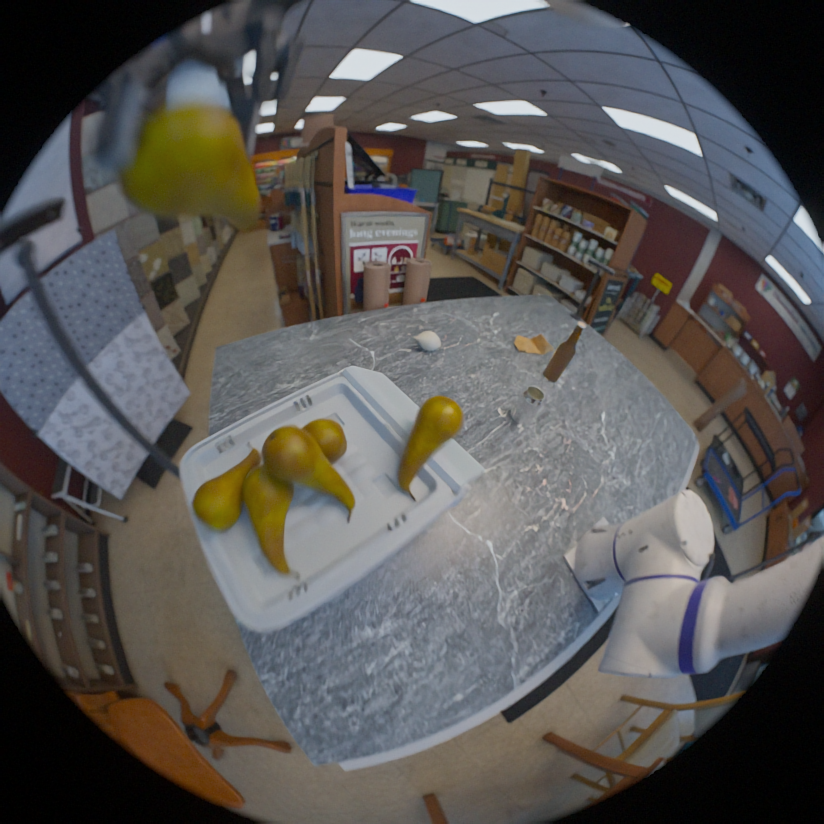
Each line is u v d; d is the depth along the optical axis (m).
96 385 0.161
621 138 1.428
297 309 1.820
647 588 0.227
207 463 0.309
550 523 0.532
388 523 0.294
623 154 1.913
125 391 0.865
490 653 0.339
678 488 0.598
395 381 0.789
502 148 5.295
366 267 0.964
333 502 0.304
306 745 0.164
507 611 0.399
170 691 0.327
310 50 0.697
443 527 0.518
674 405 2.132
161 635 0.560
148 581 0.724
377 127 4.768
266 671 0.271
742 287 1.853
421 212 0.976
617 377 0.973
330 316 1.449
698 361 2.543
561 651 0.325
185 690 0.397
